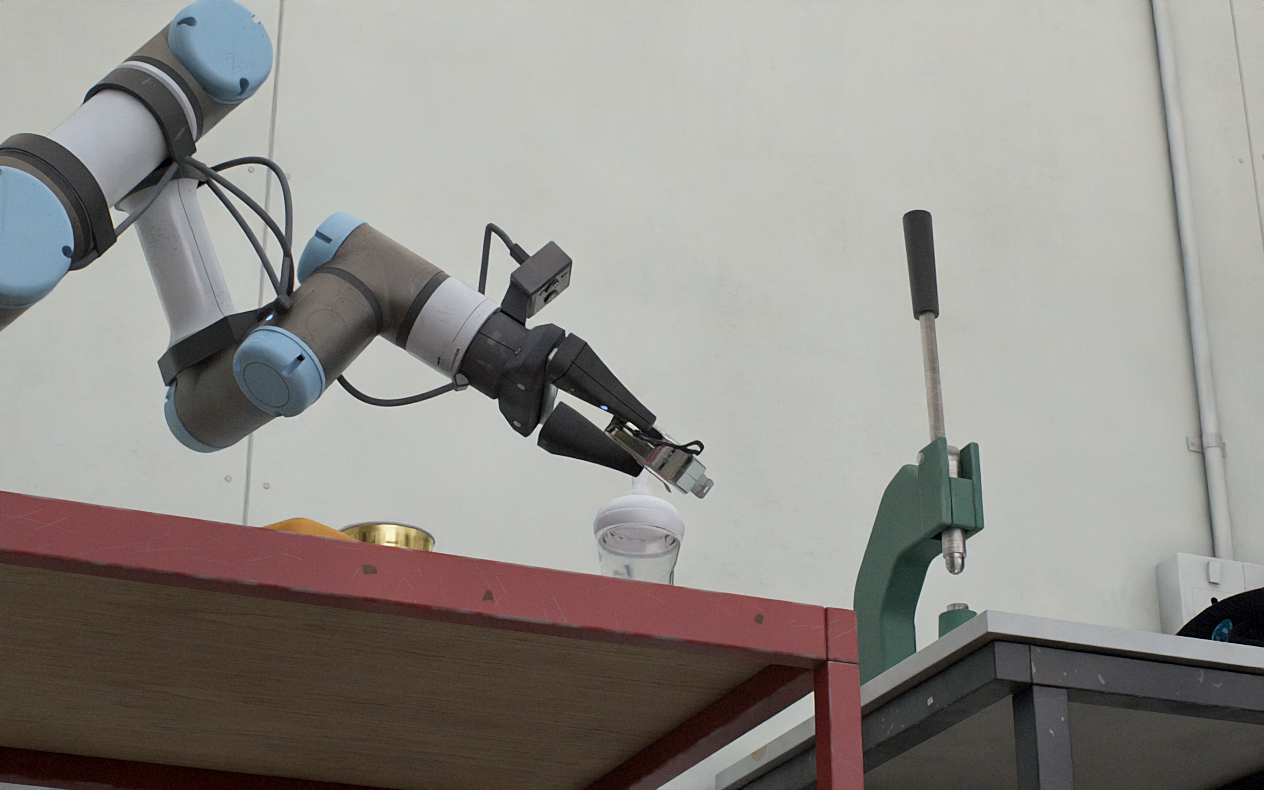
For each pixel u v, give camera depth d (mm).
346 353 1611
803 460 2389
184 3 2311
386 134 2344
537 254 1673
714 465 2346
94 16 2266
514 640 1657
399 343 1659
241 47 1622
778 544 2339
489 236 1695
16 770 1901
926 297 2151
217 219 2234
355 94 2348
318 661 1699
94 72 2242
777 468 2373
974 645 1794
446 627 1631
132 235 2193
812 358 2442
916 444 2452
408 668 1715
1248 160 2807
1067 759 1763
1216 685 1845
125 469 2102
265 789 1977
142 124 1567
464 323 1636
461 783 2005
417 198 2330
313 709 1808
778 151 2529
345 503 2174
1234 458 2617
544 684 1751
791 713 2272
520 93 2426
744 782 2151
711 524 2318
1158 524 2538
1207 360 2629
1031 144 2677
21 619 1615
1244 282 2727
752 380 2402
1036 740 1759
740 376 2398
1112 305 2632
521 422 1675
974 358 2526
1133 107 2764
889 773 2127
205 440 1690
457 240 2329
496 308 1652
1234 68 2859
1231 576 2496
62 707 1804
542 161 2405
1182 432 2601
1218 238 2737
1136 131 2751
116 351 2142
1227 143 2804
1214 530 2551
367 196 2308
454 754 1923
